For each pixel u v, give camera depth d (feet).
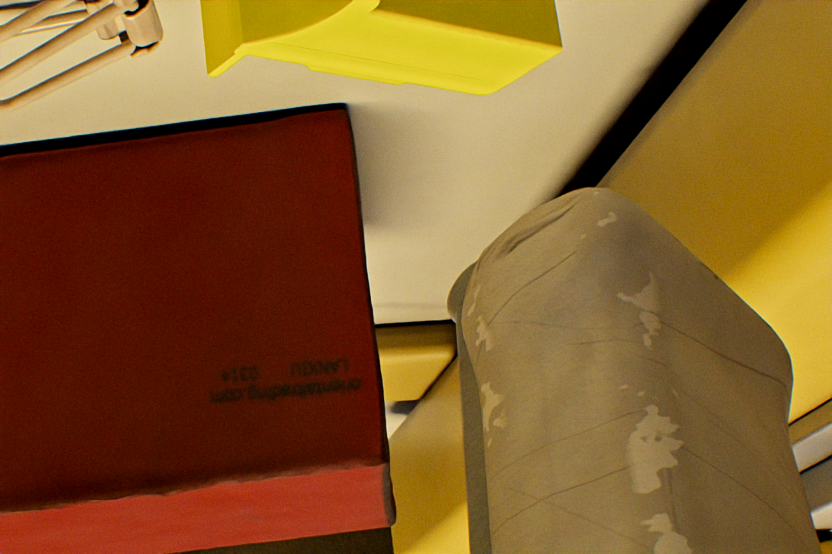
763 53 0.649
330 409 0.760
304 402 0.762
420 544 1.267
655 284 0.293
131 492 0.757
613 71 0.792
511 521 0.267
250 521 0.840
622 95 0.821
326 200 0.783
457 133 0.847
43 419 0.769
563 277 0.296
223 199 0.787
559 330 0.290
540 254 0.305
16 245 0.788
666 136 0.752
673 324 0.289
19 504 0.759
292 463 0.756
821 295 0.675
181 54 0.730
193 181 0.790
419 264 1.039
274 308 0.773
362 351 0.765
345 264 0.775
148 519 0.811
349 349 0.766
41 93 0.659
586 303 0.291
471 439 0.296
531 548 0.259
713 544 0.246
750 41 0.660
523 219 0.319
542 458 0.271
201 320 0.775
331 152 0.789
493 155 0.880
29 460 0.765
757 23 0.652
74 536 0.830
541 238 0.308
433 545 1.237
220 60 0.531
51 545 0.846
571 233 0.302
